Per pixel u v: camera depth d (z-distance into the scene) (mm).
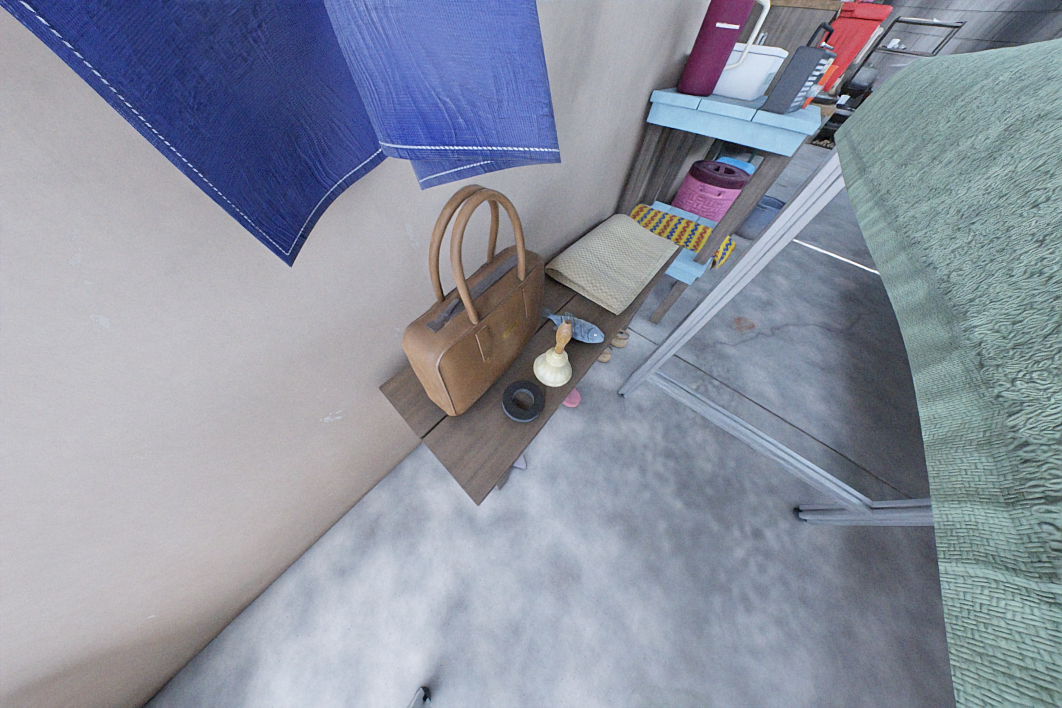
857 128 183
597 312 606
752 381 991
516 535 673
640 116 697
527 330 452
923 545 650
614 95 546
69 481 205
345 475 583
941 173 78
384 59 119
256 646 513
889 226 87
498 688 499
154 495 275
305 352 339
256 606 556
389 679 500
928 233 70
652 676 513
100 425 207
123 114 110
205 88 137
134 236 171
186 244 197
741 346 1102
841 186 299
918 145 99
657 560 643
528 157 152
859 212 111
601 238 745
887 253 81
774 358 1066
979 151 69
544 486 749
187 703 447
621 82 537
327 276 307
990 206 57
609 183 800
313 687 483
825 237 1782
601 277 646
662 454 813
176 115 129
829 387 980
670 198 1729
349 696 479
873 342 1142
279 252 212
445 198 375
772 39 733
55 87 115
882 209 97
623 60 497
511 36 113
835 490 561
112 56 100
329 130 213
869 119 171
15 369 152
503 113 134
